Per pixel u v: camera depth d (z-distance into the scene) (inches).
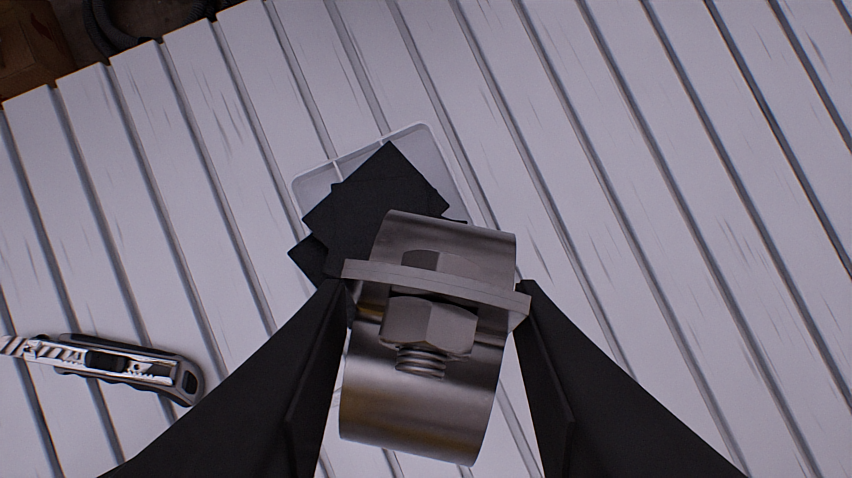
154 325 21.03
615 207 21.63
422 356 4.30
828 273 20.68
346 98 21.91
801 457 19.94
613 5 22.11
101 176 21.77
